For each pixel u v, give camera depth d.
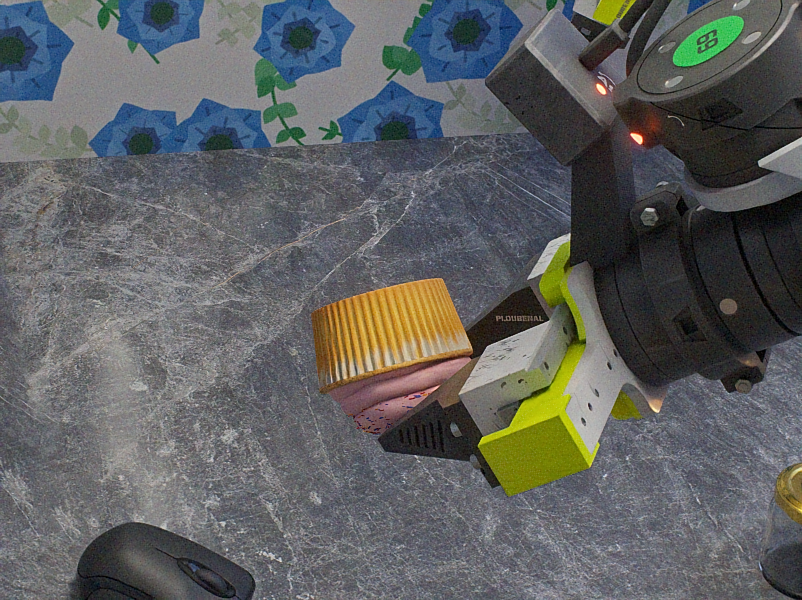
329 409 1.134
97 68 1.366
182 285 1.249
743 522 1.066
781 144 0.581
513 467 0.599
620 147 0.636
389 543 1.025
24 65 1.349
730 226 0.620
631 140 1.502
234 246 1.301
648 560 1.029
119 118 1.393
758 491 1.094
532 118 0.621
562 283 0.642
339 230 1.333
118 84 1.378
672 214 0.631
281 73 1.411
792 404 1.179
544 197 1.403
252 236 1.316
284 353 1.185
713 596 1.006
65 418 1.105
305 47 1.405
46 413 1.108
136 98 1.388
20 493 1.039
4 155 1.382
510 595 0.994
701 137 0.581
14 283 1.235
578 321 0.641
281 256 1.294
